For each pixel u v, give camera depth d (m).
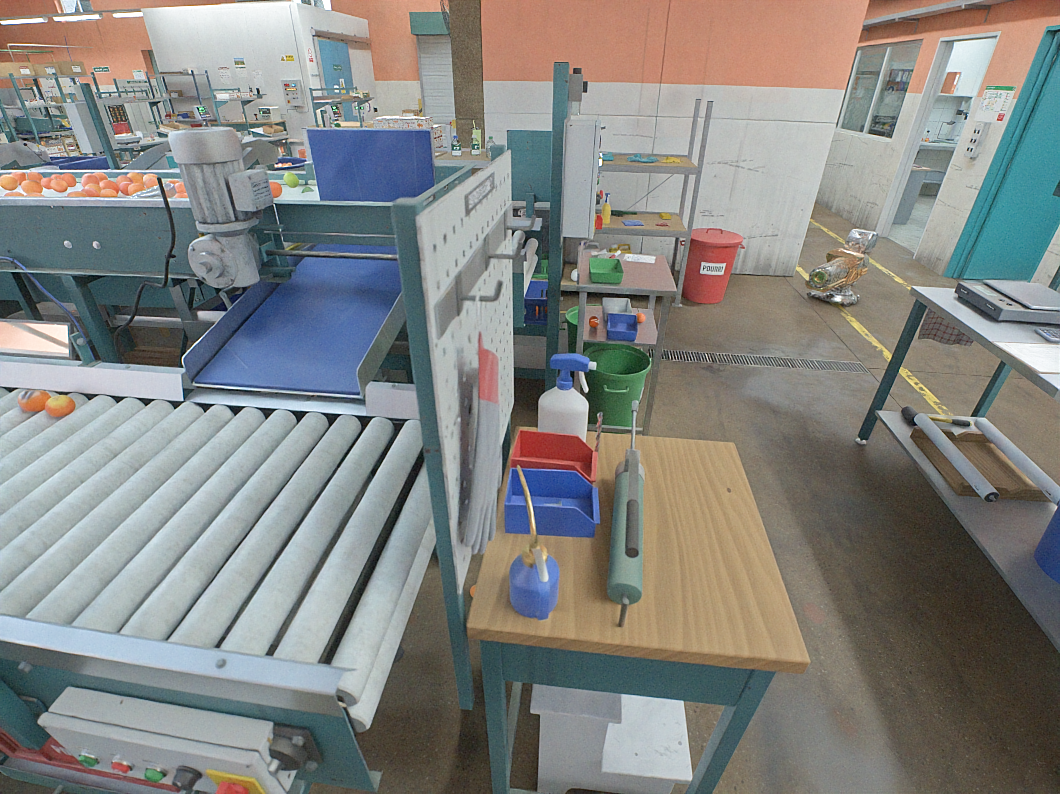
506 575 0.859
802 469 2.454
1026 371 1.591
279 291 1.427
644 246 4.911
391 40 12.206
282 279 1.411
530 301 2.786
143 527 0.831
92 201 1.327
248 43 9.622
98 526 0.829
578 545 0.917
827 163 7.758
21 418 1.098
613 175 4.602
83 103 4.256
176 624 0.715
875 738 1.428
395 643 0.793
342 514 0.886
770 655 0.740
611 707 1.036
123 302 2.237
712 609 0.806
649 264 2.380
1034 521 1.862
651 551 0.906
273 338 1.264
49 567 0.752
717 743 0.926
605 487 1.048
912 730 1.445
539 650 0.825
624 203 4.721
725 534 0.941
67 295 2.252
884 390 2.446
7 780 1.295
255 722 0.615
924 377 3.245
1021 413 2.894
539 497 1.015
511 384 1.131
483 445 0.662
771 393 3.052
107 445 1.006
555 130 2.022
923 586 1.876
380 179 1.562
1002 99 4.323
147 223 1.386
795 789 1.323
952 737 1.426
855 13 3.765
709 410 2.887
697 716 1.486
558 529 0.925
